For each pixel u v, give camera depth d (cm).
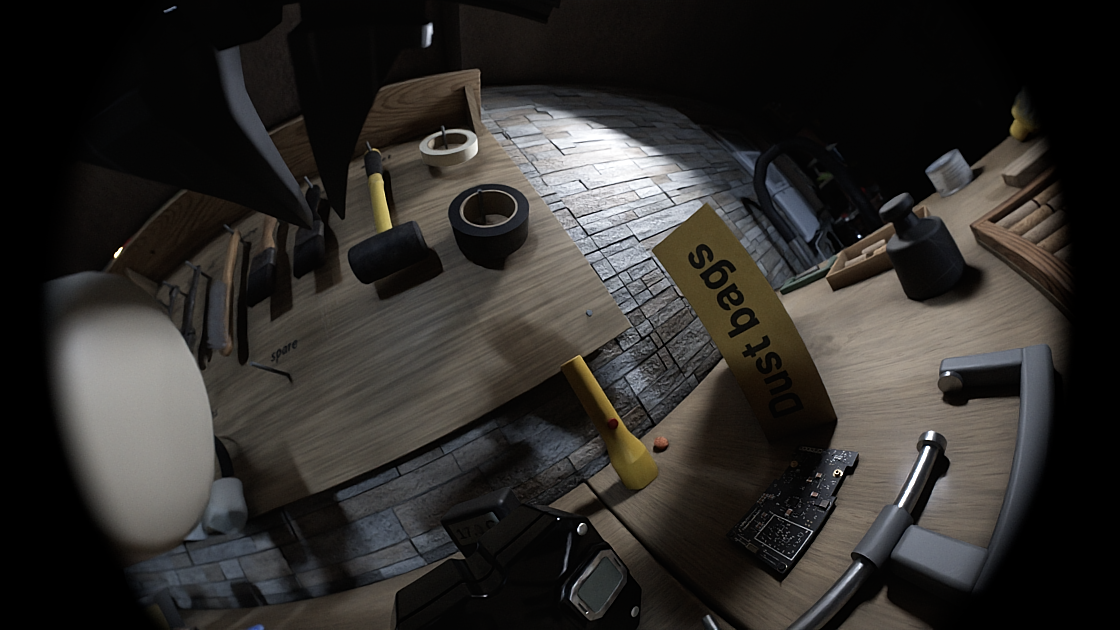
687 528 11.6
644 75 88.7
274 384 20.5
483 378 27.9
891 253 10.9
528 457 28.5
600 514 18.4
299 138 26.5
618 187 52.6
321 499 19.1
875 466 5.3
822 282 30.3
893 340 9.7
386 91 30.8
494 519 14.5
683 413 29.2
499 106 59.6
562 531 8.3
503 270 34.1
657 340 38.5
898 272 10.8
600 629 5.6
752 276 13.7
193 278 17.2
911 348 7.6
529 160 50.8
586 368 23.9
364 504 20.9
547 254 36.6
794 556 5.0
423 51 58.7
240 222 26.8
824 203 108.3
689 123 85.9
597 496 23.0
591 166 54.0
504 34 51.8
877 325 12.5
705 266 15.9
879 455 5.5
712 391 29.3
